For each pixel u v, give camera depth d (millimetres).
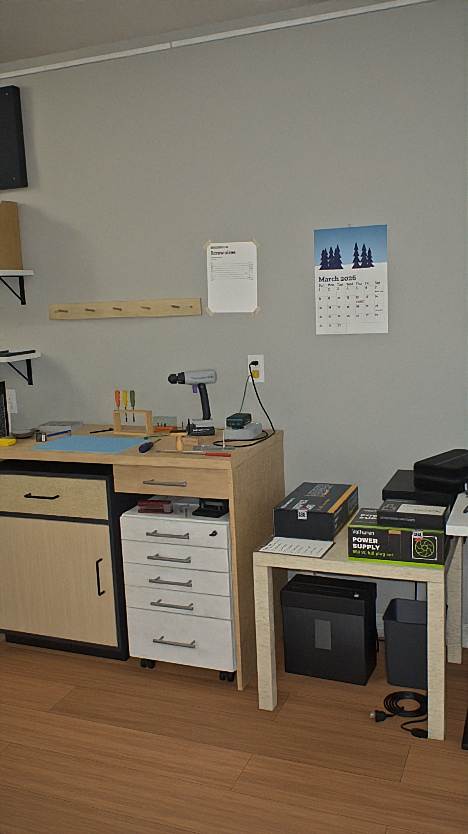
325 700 2656
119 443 2974
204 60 2989
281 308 3042
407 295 2850
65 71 3223
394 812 2078
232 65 2951
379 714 2504
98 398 3436
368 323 2914
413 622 2858
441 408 2873
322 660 2789
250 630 2810
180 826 2061
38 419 3580
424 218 2781
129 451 2822
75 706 2691
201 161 3064
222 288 3122
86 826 2078
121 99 3149
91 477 2871
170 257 3186
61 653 3098
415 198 2781
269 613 2545
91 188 3270
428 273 2808
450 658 2870
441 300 2807
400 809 2089
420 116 2728
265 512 2937
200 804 2146
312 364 3034
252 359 3120
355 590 2770
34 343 3516
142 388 3342
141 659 2940
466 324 2789
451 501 2546
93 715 2628
